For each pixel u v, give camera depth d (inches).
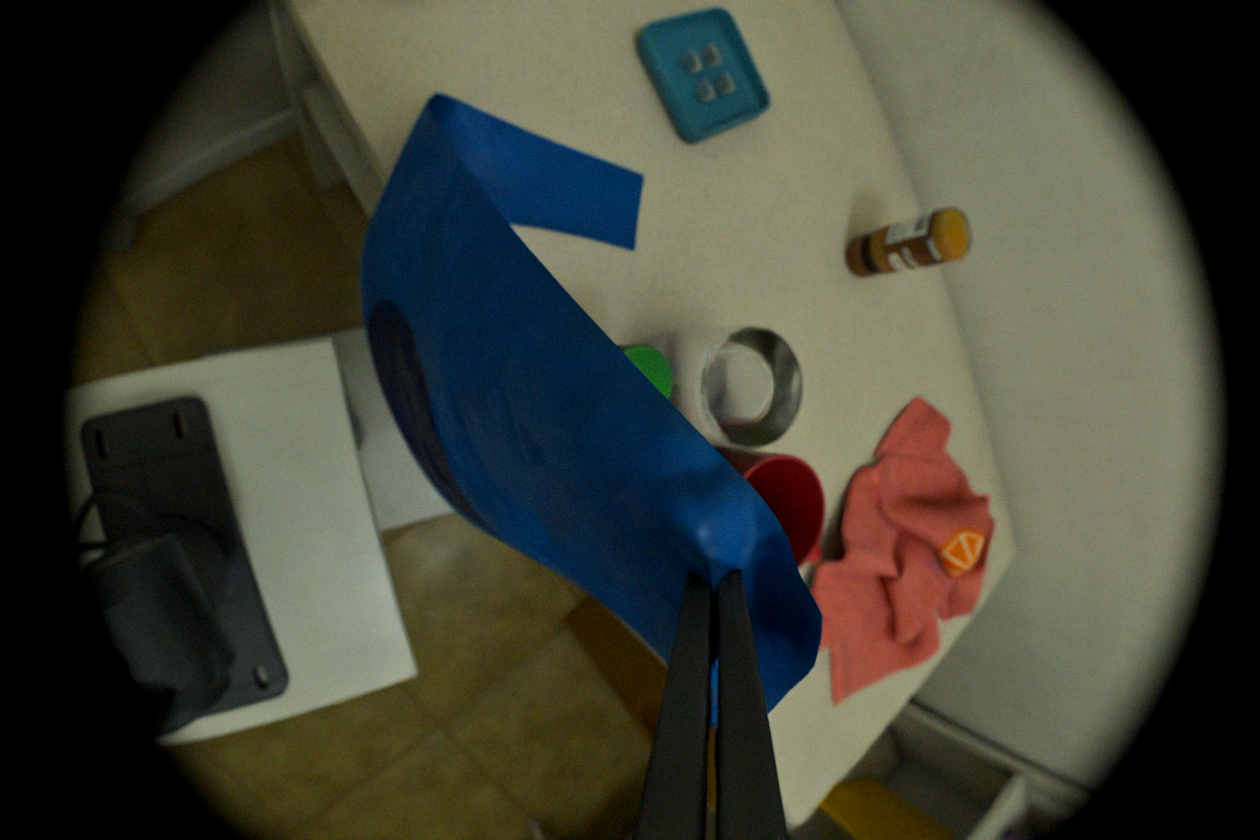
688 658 2.49
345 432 11.74
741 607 3.15
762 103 15.49
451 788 47.22
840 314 18.10
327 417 11.55
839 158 17.73
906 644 20.54
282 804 39.97
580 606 51.92
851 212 18.11
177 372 10.03
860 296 18.53
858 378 18.71
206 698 6.64
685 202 14.98
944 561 18.95
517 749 50.17
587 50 13.31
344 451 11.76
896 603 18.38
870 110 18.39
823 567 17.83
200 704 6.51
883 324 19.18
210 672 6.64
